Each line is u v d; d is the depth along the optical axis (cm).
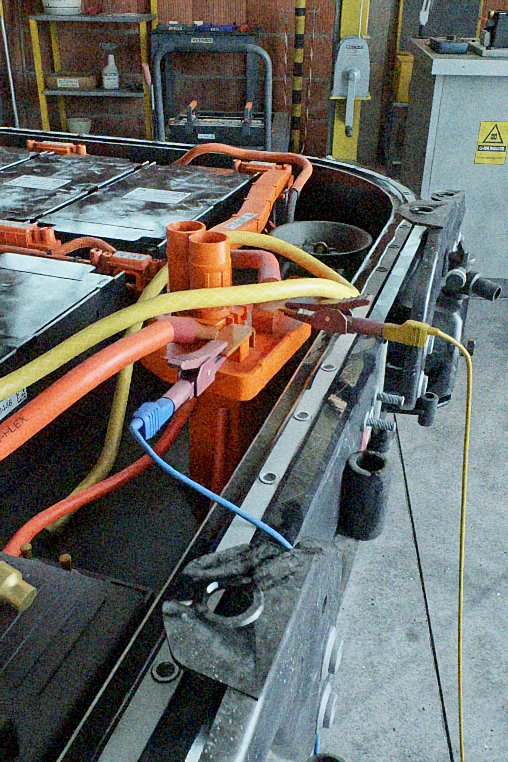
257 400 58.9
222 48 238.6
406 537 168.4
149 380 76.3
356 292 61.4
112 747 28.4
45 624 37.1
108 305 71.2
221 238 53.8
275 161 112.2
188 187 99.7
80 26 452.0
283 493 42.9
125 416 70.3
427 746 123.6
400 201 94.2
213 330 52.6
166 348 54.8
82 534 55.9
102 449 65.5
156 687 30.8
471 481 186.8
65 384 45.1
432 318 71.8
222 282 53.3
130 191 97.6
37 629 36.8
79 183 100.8
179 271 55.2
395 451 197.9
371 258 76.2
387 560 161.9
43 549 54.4
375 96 456.7
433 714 128.9
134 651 32.7
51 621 37.3
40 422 44.6
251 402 57.8
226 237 53.0
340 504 54.9
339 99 278.4
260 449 46.3
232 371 52.1
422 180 266.7
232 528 39.4
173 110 466.8
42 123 444.3
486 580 157.0
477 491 183.3
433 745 123.8
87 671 34.7
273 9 438.6
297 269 78.7
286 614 26.5
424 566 160.4
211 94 465.9
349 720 127.7
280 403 51.0
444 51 249.8
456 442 201.9
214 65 457.1
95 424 69.0
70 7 418.4
